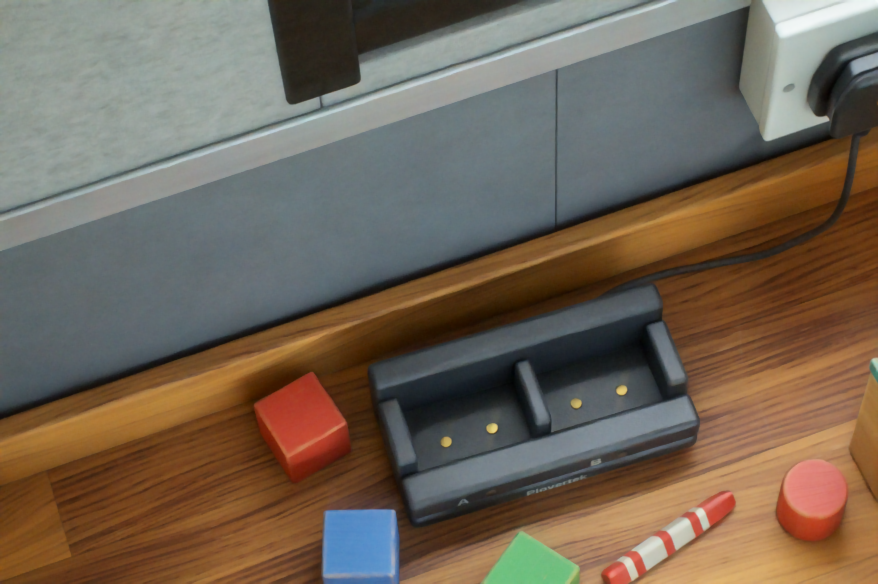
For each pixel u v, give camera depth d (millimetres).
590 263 1101
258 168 955
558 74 977
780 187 1104
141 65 864
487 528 1059
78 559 1061
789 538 1050
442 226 1054
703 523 1047
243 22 863
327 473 1078
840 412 1081
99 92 869
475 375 1059
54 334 1012
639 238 1097
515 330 1051
